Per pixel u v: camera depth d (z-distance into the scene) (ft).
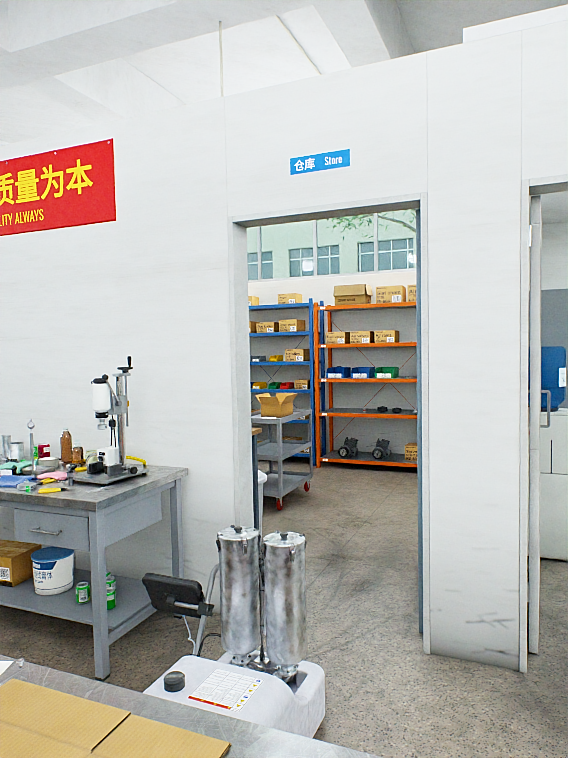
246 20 9.776
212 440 9.759
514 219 7.676
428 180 8.085
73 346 10.845
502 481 7.944
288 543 6.636
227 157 9.312
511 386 7.821
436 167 8.031
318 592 10.709
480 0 11.667
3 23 10.533
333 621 9.567
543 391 10.414
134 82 14.088
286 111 8.860
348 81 8.448
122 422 9.331
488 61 7.682
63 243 10.784
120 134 10.115
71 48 10.563
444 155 7.979
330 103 8.576
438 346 8.173
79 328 10.759
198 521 9.975
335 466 21.956
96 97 12.834
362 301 21.098
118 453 9.378
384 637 9.008
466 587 8.229
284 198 8.963
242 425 9.695
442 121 7.961
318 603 10.249
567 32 7.296
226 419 9.625
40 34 10.354
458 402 8.112
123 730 2.765
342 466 21.929
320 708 6.845
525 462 7.793
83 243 10.595
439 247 8.082
